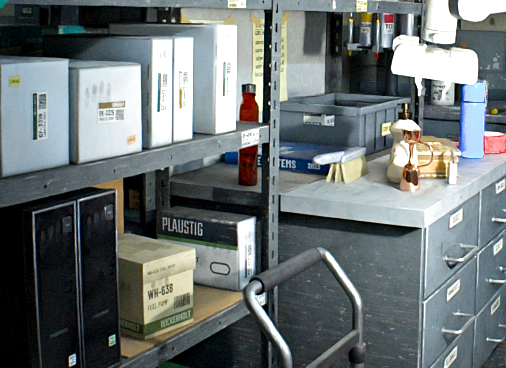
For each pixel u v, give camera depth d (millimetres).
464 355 2071
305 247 1830
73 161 1236
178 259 1496
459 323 2014
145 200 1870
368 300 1785
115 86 1310
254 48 2298
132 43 1415
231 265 1739
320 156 1843
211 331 1572
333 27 2744
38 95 1164
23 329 1149
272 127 1767
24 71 1137
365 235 1783
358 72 4710
